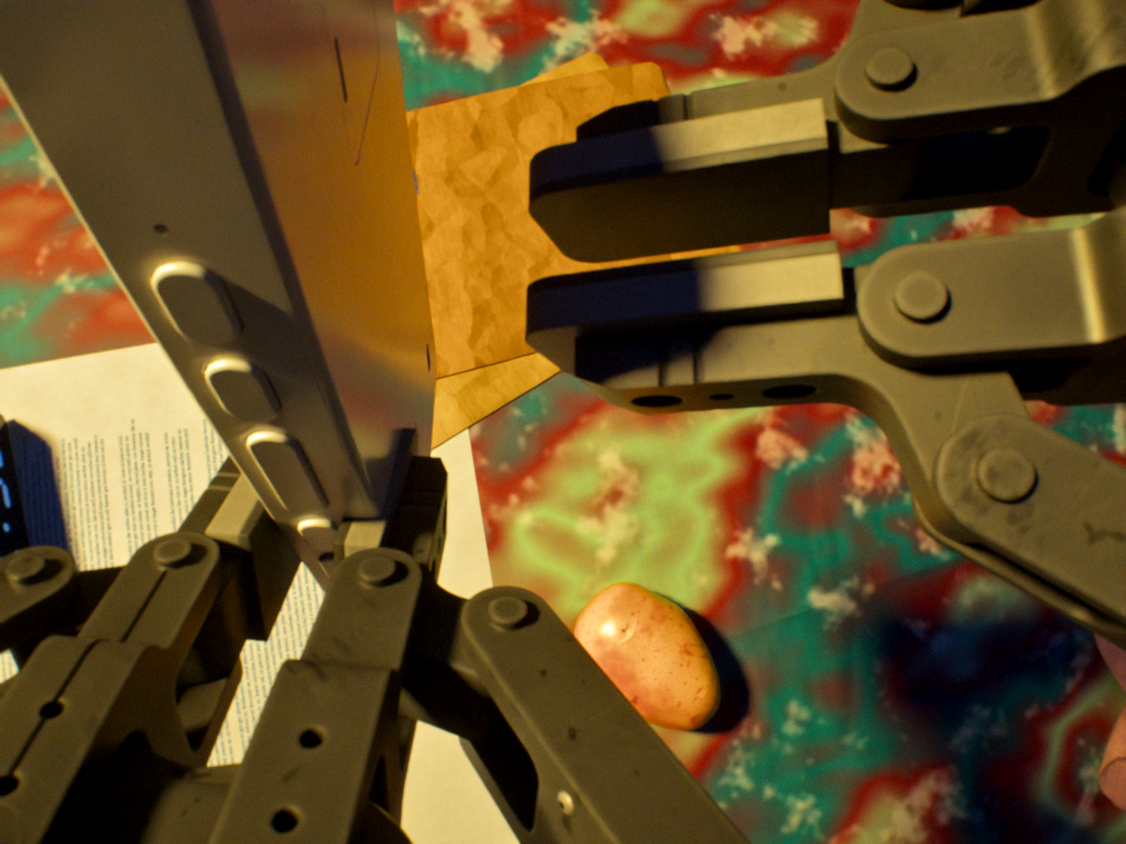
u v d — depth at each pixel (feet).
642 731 0.268
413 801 1.422
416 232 0.489
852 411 1.641
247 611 0.362
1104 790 1.545
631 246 0.343
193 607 0.298
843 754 1.516
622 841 0.230
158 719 0.267
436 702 0.323
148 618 0.288
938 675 1.562
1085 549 0.205
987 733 1.551
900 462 0.280
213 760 1.397
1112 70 0.214
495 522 1.527
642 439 1.585
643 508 1.561
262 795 0.213
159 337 0.234
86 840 0.210
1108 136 0.249
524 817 0.300
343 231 0.275
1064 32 0.226
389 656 0.287
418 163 1.630
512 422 1.564
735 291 0.261
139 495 1.465
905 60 0.247
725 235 0.330
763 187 0.288
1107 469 0.207
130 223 0.191
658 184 0.288
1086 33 0.218
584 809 0.242
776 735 1.510
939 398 0.243
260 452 0.297
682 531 1.561
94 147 0.168
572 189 0.292
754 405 0.306
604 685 0.285
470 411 1.553
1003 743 1.551
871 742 1.525
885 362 0.251
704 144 0.276
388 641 0.293
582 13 1.744
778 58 1.776
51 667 0.241
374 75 0.325
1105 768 1.532
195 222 0.192
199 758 0.308
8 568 0.294
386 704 0.257
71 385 1.487
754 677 1.525
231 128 0.167
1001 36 0.241
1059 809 1.538
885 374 0.251
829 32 1.806
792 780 1.497
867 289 0.242
